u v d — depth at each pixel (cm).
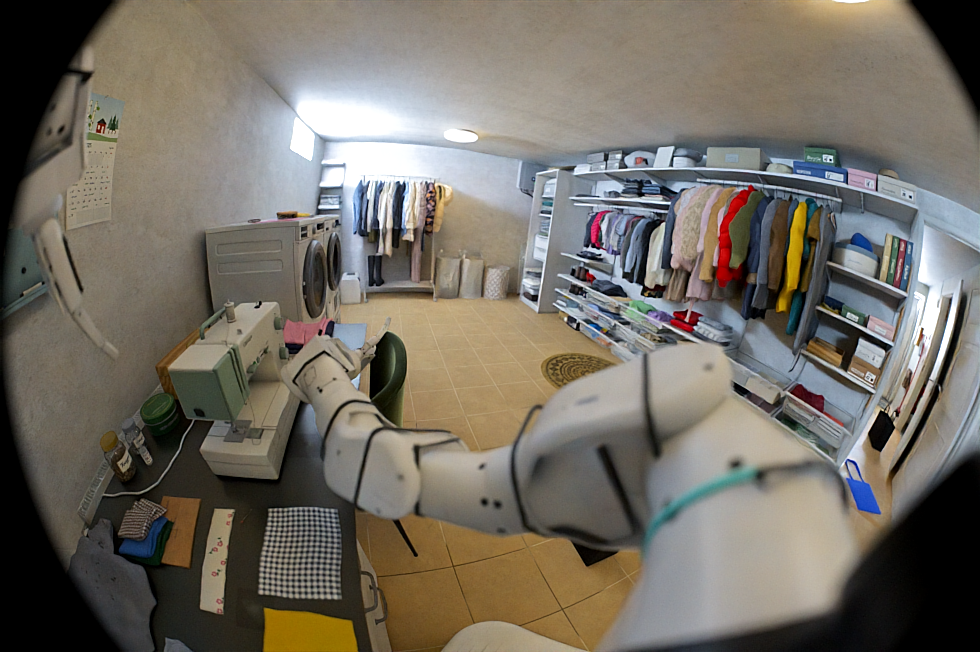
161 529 17.5
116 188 26.1
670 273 237.1
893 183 50.8
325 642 19.2
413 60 128.3
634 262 255.1
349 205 363.5
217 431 41.6
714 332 198.4
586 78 139.0
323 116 211.2
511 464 20.7
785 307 136.8
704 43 70.2
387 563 86.0
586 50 106.8
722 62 77.6
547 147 333.3
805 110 74.4
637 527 18.8
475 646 41.4
